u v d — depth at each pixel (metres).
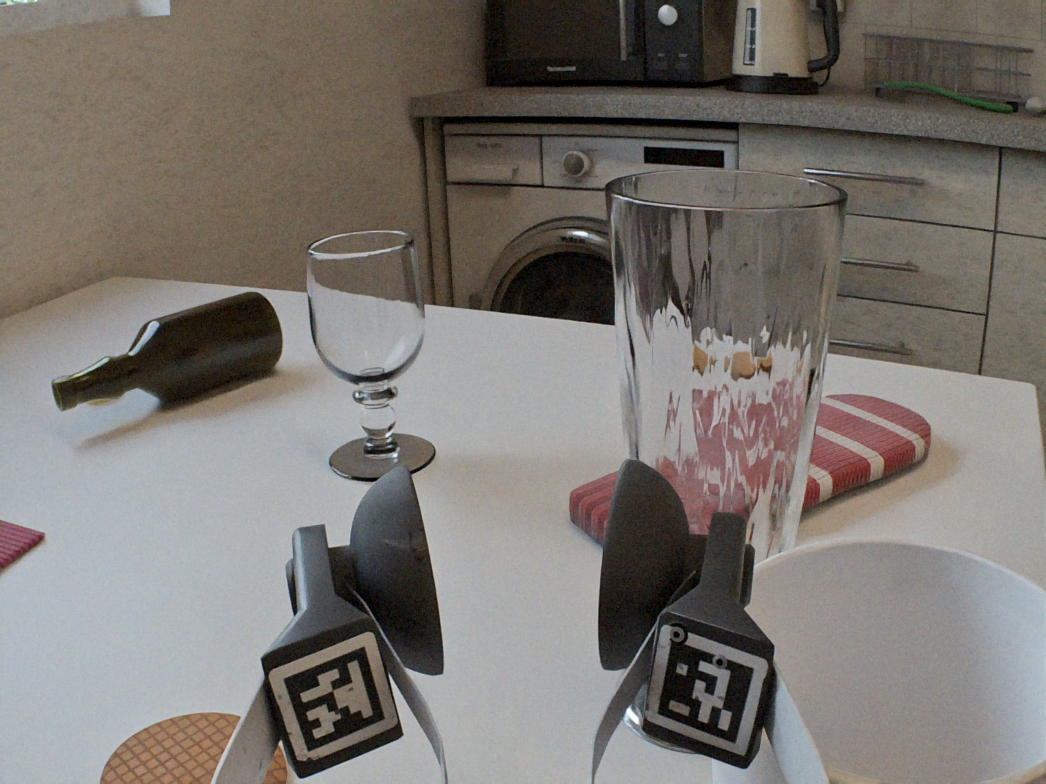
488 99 1.619
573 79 1.763
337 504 0.539
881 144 1.365
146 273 1.221
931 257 1.394
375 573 0.154
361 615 0.137
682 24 1.618
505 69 1.821
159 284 1.076
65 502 0.547
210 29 1.234
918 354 1.464
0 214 0.980
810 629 0.230
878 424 0.558
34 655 0.397
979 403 0.635
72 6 1.091
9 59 0.939
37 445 0.634
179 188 1.248
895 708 0.234
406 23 1.667
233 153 1.334
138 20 1.109
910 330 1.456
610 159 1.624
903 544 0.222
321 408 0.678
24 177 1.002
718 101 1.429
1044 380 1.367
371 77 1.605
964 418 0.611
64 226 1.075
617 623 0.151
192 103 1.236
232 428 0.650
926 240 1.388
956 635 0.219
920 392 0.659
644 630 0.154
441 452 0.600
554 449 0.597
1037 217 1.281
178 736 0.341
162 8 1.160
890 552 0.224
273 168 1.421
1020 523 0.473
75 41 1.024
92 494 0.558
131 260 1.191
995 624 0.209
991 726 0.210
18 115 0.973
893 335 1.474
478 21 1.895
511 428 0.631
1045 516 0.478
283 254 1.481
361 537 0.159
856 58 1.831
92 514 0.532
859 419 0.567
